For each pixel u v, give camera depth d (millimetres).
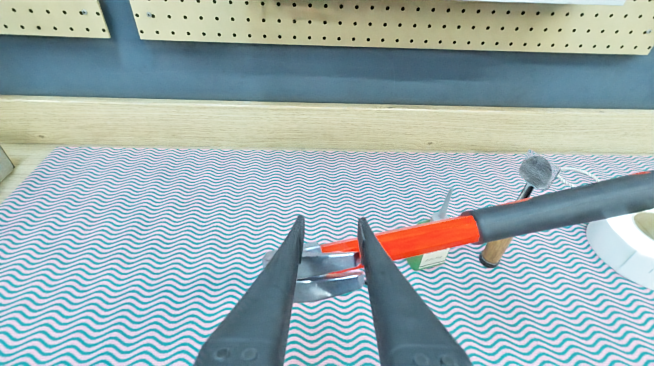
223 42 619
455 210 619
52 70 642
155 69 647
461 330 449
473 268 524
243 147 741
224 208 598
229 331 113
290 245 172
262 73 658
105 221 564
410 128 723
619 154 782
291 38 596
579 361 426
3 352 406
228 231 559
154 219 572
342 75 666
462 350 110
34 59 628
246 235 554
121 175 652
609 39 617
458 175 696
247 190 635
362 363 412
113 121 690
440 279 507
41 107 665
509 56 654
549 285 507
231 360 103
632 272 512
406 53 643
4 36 602
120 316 444
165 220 571
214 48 626
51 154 691
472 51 645
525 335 448
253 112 687
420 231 252
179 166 680
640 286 513
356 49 635
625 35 613
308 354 418
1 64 632
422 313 125
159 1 553
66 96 675
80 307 451
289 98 694
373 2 564
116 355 408
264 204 609
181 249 528
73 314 443
